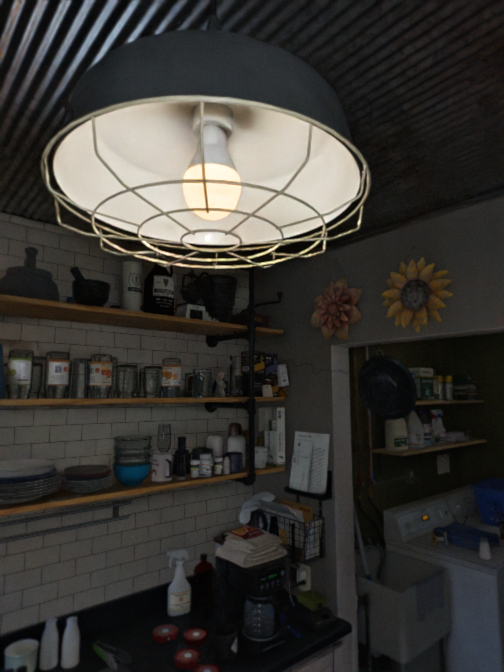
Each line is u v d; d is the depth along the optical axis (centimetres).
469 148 126.9
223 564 176.2
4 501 140.6
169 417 208.3
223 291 210.1
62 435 176.5
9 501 141.1
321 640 170.6
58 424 175.9
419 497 341.5
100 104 32.6
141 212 55.6
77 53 91.3
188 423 214.7
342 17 82.7
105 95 32.6
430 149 126.7
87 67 95.4
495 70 95.8
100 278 193.3
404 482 330.2
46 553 168.5
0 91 103.0
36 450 169.8
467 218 160.4
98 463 184.6
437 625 239.6
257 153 52.4
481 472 375.0
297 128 47.0
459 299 160.1
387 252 185.0
